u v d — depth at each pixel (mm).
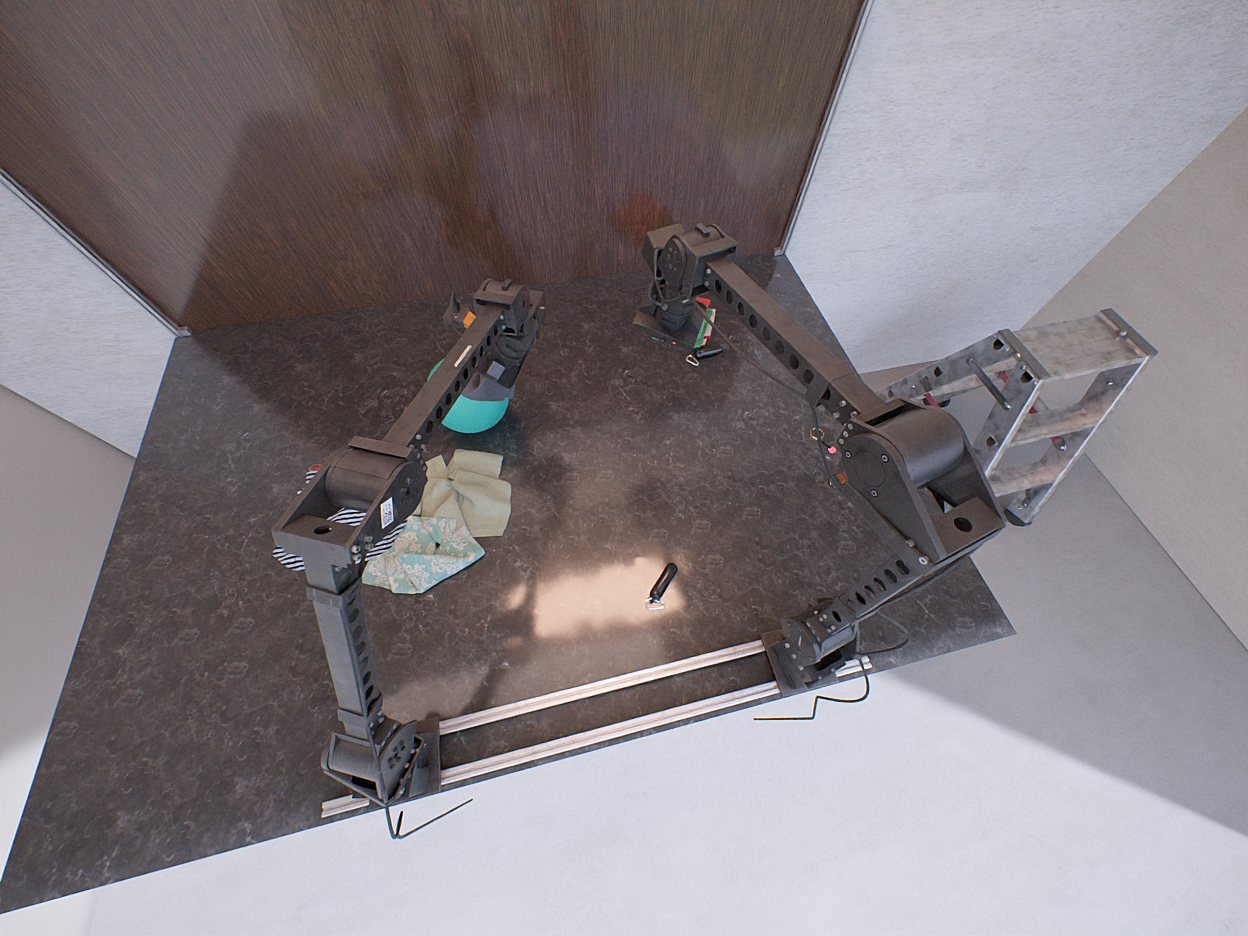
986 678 1643
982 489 421
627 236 1292
